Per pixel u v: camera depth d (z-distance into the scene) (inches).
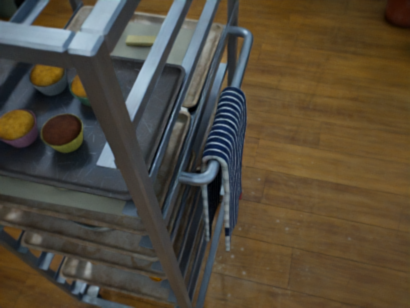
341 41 92.46
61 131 24.08
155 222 22.71
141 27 40.21
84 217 28.37
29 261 41.40
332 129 78.27
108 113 14.42
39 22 101.13
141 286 46.70
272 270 63.12
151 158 24.04
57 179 24.17
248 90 85.02
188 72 27.95
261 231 66.89
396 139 76.30
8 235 37.10
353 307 59.49
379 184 70.98
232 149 28.34
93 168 24.58
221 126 27.95
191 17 99.72
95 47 12.16
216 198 39.17
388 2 92.96
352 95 83.01
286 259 64.02
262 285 61.87
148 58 22.31
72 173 24.44
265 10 100.07
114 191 23.49
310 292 60.97
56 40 12.34
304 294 60.84
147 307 60.73
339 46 91.54
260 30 95.84
